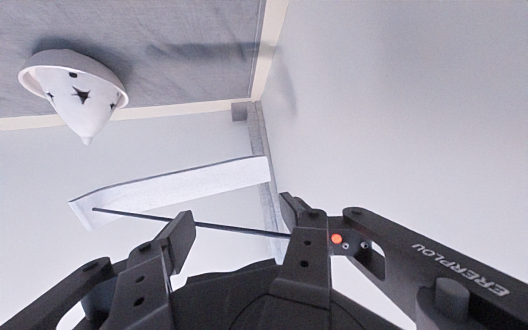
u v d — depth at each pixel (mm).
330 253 59
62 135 388
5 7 164
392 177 106
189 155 421
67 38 202
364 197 131
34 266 344
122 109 368
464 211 75
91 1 171
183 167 415
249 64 296
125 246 372
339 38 133
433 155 83
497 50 60
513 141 59
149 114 407
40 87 223
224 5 195
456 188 76
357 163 133
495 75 61
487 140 65
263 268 53
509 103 59
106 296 65
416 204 94
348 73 129
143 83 298
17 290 335
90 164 387
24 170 367
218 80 324
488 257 69
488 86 63
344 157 147
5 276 336
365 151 124
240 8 201
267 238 404
